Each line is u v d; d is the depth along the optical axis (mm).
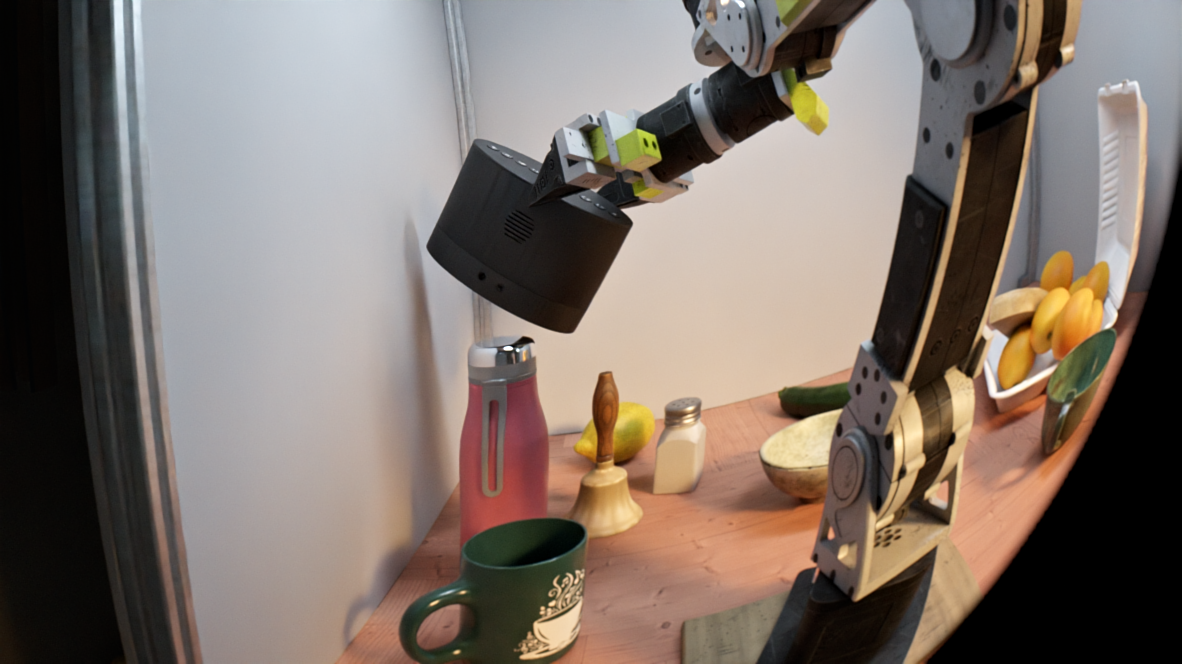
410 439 584
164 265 314
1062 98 477
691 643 256
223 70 398
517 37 968
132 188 277
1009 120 171
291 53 486
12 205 679
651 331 806
